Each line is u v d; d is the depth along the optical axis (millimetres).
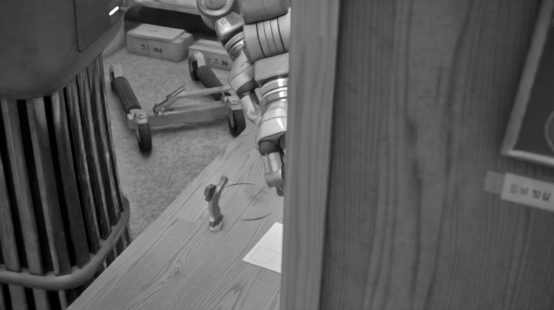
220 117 3191
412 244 419
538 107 344
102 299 932
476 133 374
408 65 372
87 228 1308
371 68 380
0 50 1024
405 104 382
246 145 1305
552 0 317
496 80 357
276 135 904
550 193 372
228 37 1229
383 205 415
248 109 1213
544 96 340
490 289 413
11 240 1243
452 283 421
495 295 413
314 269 450
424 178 397
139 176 2740
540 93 340
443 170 391
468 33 352
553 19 322
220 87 3073
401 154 396
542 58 332
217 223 1073
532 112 346
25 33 1015
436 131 382
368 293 448
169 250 1030
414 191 403
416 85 375
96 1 1133
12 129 1140
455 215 400
